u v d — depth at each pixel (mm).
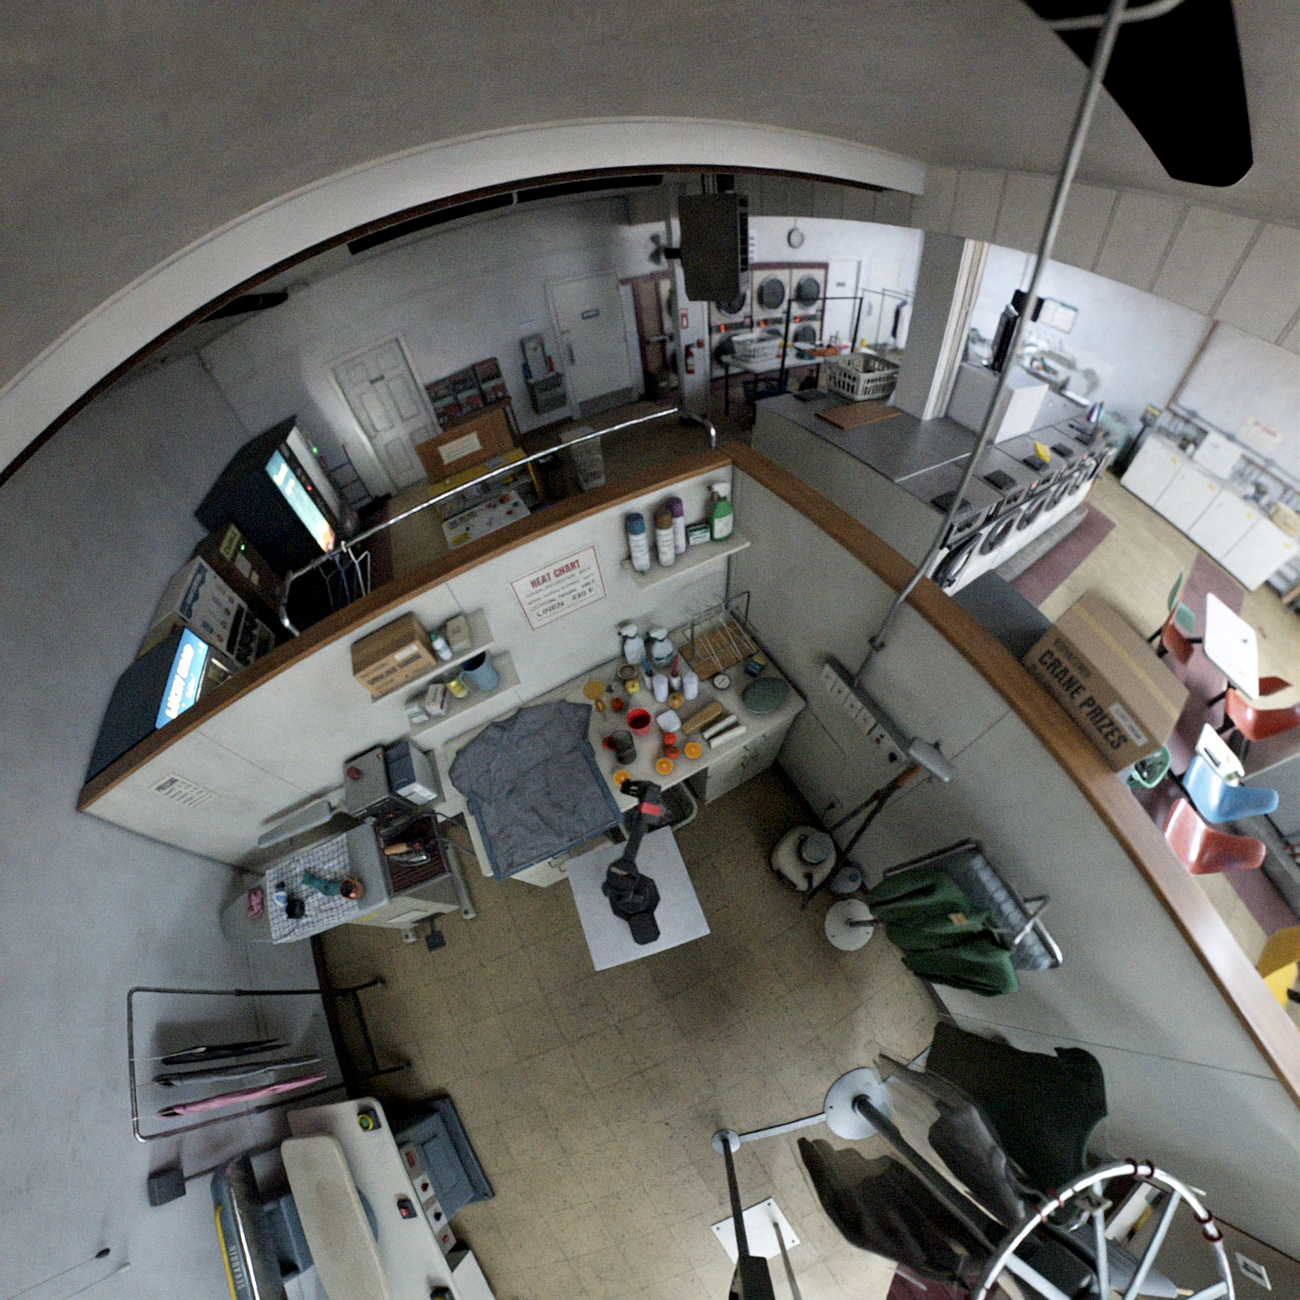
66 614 1140
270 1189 750
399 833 1705
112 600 1483
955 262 1557
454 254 3411
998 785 943
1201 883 1364
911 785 1346
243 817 1588
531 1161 1387
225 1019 1174
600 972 2009
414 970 2060
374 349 3871
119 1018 715
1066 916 762
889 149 1099
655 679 1846
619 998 1917
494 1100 1603
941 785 1187
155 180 279
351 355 3715
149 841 1295
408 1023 1867
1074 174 679
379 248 2662
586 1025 1843
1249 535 2318
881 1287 725
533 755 1845
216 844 1605
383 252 3033
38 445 742
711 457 1509
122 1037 682
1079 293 3295
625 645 1961
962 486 763
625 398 5891
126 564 1638
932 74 389
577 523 1427
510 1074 1694
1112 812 601
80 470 1283
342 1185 772
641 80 584
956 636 930
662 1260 1002
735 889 2186
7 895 537
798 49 401
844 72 473
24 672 856
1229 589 2597
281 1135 992
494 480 4305
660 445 5014
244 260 748
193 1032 978
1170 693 573
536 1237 1104
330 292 3070
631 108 791
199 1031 1008
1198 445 2818
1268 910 1031
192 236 567
